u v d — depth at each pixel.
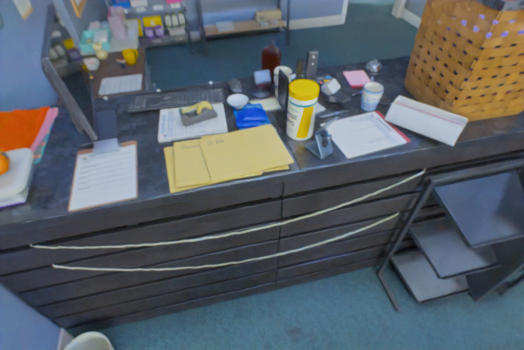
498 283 1.661
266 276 1.766
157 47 4.372
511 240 1.546
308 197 1.323
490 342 1.701
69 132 1.335
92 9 3.239
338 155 1.189
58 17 1.193
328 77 1.514
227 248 1.490
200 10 3.736
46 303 1.492
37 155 1.234
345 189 1.341
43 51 0.908
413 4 4.605
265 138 1.232
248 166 1.128
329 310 1.843
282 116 1.369
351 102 1.430
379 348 1.695
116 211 1.078
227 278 1.677
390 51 4.100
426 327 1.762
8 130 1.293
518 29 1.012
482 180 1.412
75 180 1.131
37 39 2.035
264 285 1.845
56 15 1.172
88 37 2.814
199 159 1.169
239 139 1.232
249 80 1.587
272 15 4.262
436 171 1.399
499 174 1.426
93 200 1.063
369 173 1.301
